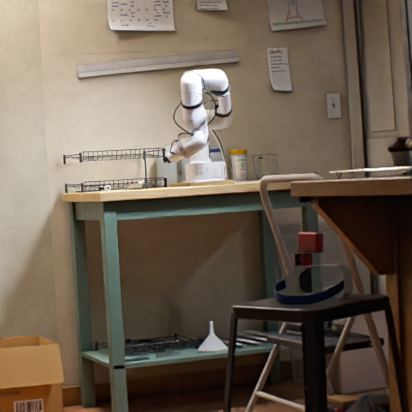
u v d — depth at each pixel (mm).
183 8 5231
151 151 5020
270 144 5339
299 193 2955
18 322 4952
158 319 5145
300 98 5394
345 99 5467
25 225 4976
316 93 5421
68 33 5063
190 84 4574
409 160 2926
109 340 4555
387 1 5319
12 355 4514
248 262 5286
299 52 5401
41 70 5021
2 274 4938
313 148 5406
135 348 4954
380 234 3024
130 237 5118
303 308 2514
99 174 5085
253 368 5265
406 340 3003
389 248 3031
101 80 5102
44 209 5004
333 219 2983
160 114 5180
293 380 5283
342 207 2992
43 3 5033
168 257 5169
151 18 5182
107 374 5065
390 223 3035
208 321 5218
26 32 5006
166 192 4602
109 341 4556
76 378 5021
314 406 2457
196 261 5209
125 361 4597
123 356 4546
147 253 5140
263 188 3468
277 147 5350
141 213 4593
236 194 4720
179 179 5197
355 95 5467
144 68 5152
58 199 5025
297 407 3175
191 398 5021
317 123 5417
